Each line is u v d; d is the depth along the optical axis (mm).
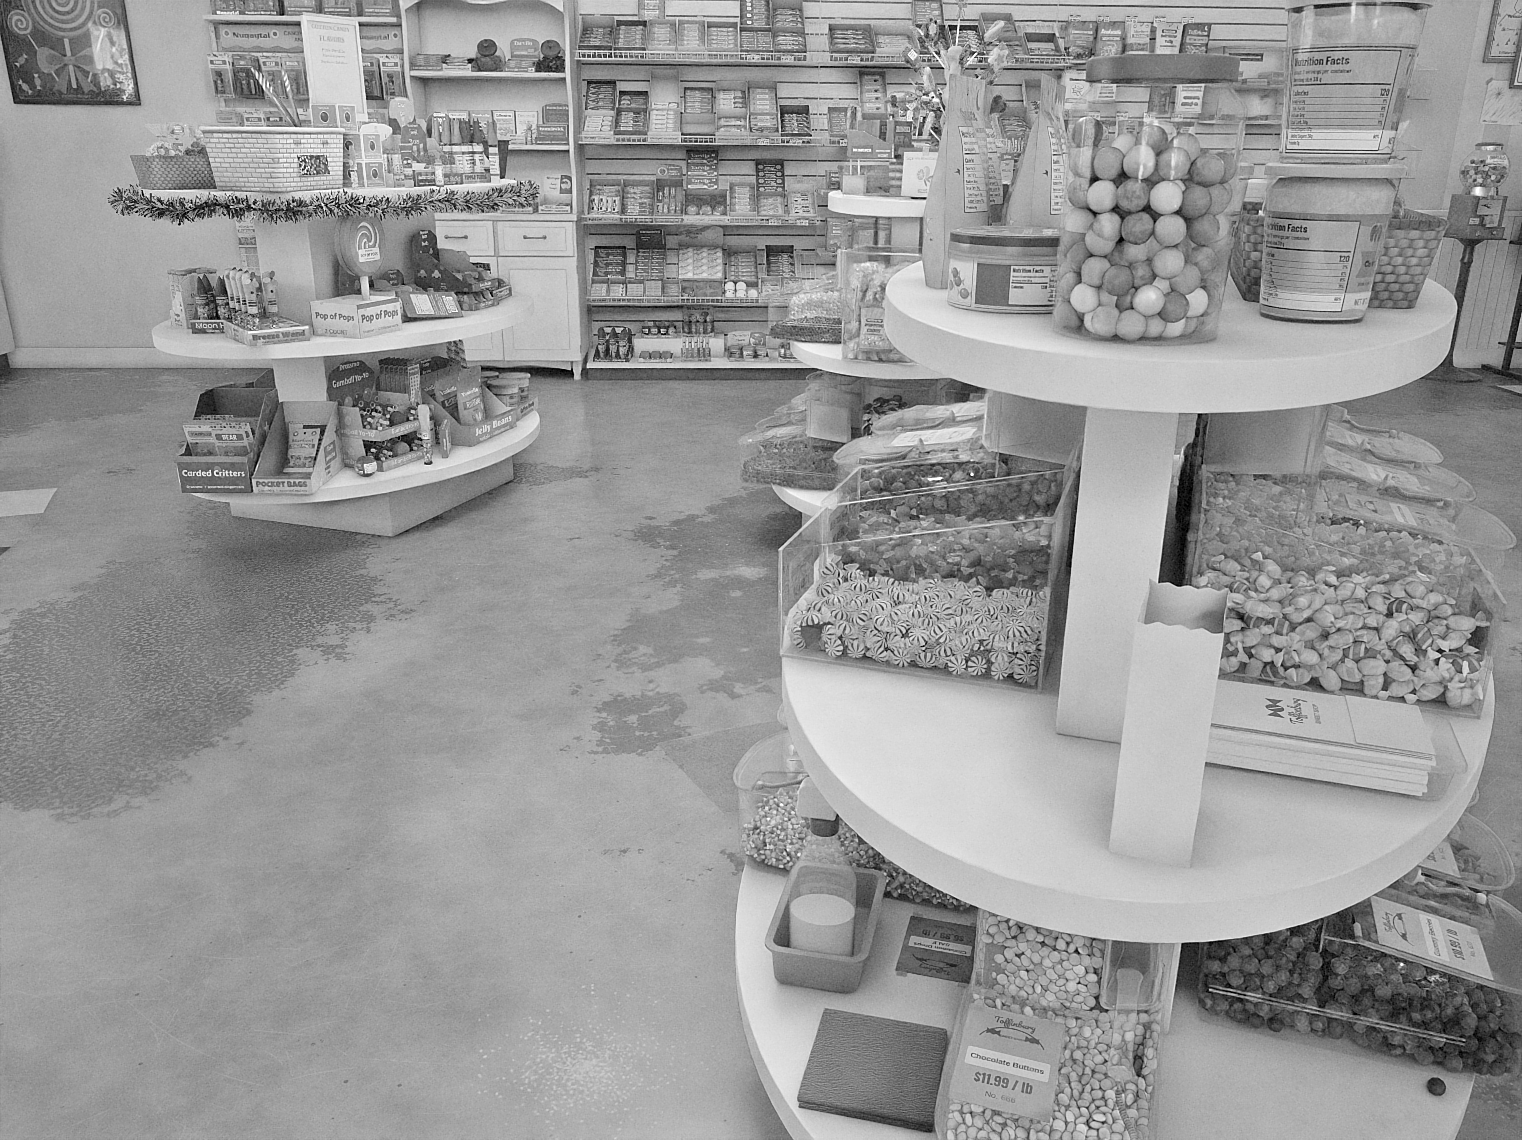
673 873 2099
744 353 6361
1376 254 1056
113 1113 1575
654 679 2849
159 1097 1602
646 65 6145
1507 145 6497
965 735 1204
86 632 3085
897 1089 1317
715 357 6465
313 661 2928
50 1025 1729
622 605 3296
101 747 2510
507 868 2109
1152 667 948
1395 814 1070
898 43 5929
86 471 4544
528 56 6055
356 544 3765
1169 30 6041
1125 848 1004
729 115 6059
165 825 2230
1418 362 1028
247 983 1818
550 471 4603
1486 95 6401
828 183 6090
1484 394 6183
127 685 2792
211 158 3262
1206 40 6057
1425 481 4580
